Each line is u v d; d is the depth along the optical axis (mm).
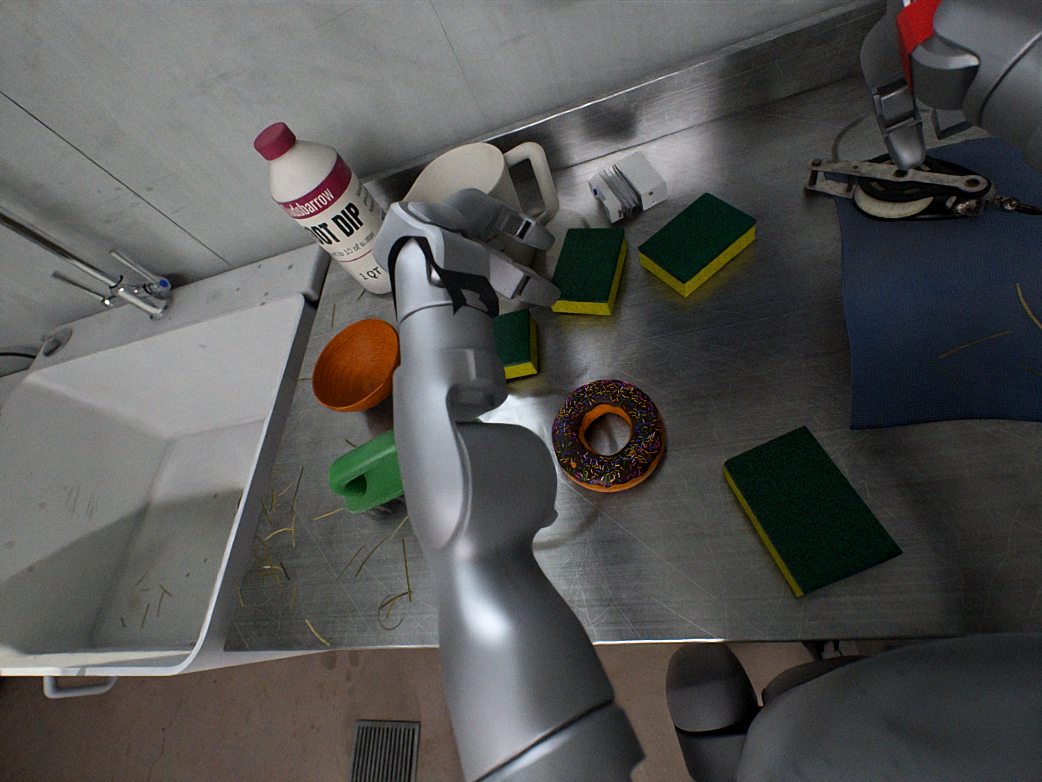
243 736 1322
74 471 960
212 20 514
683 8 513
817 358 408
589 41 540
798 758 166
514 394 498
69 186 694
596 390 430
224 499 994
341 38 532
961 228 420
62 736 1528
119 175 680
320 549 487
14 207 725
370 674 1285
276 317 780
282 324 795
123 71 557
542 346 518
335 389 558
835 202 478
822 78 558
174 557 962
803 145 530
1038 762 130
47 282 876
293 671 1366
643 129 609
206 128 621
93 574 952
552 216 579
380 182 671
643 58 557
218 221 758
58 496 929
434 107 603
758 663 1013
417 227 295
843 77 557
